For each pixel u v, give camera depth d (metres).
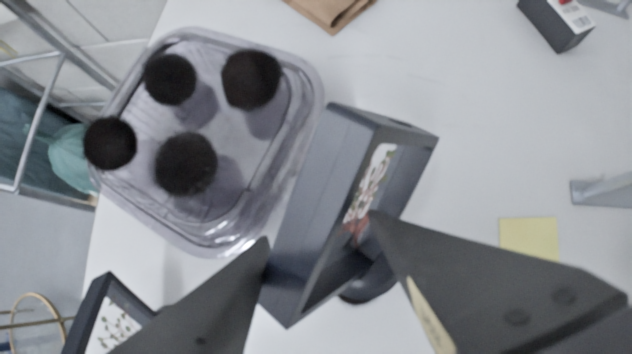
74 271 1.167
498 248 0.071
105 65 0.748
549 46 0.293
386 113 0.283
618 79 0.275
